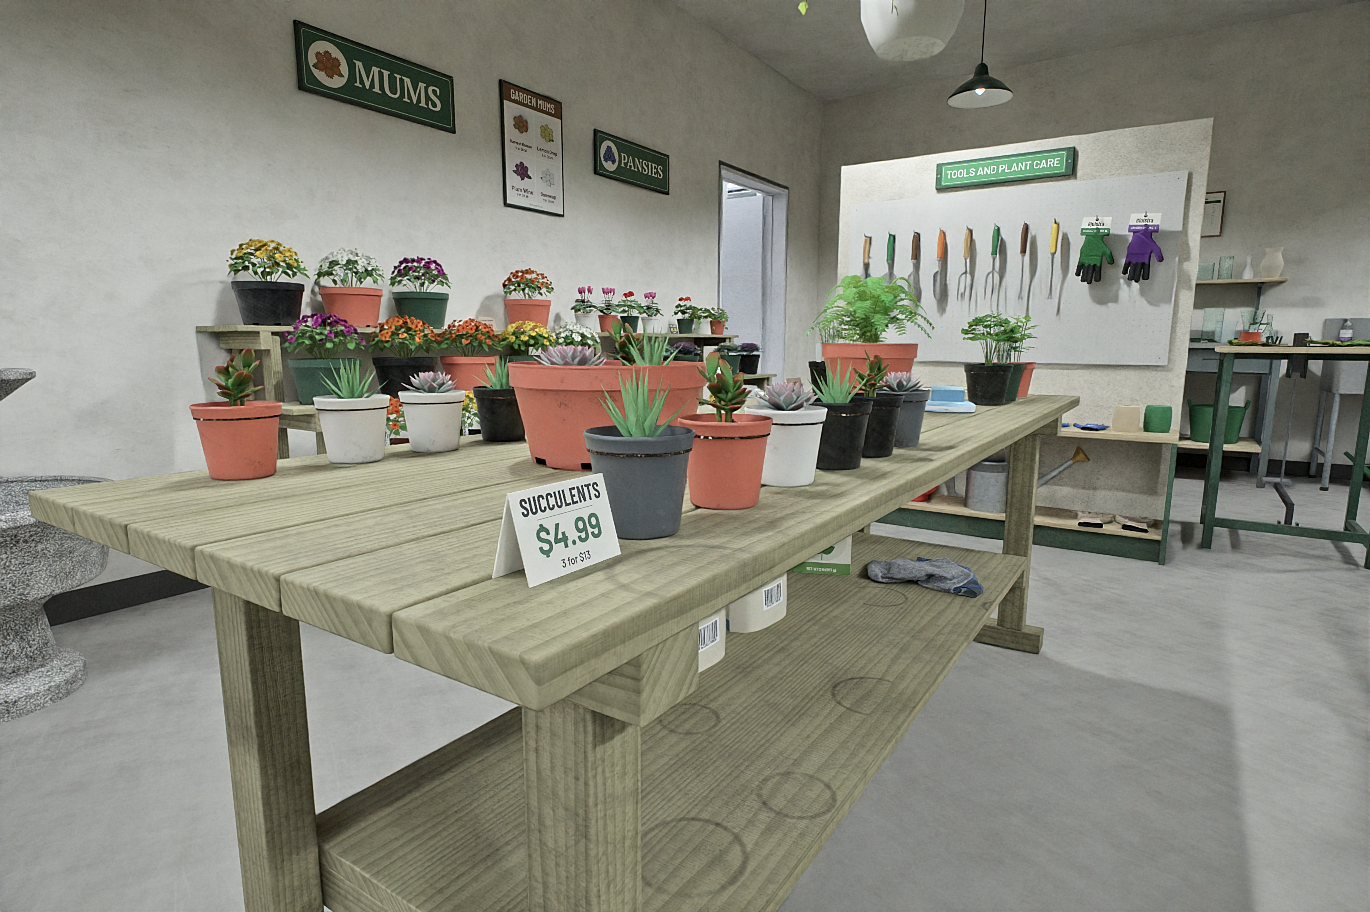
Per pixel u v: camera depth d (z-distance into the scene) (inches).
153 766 61.61
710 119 201.67
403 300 119.29
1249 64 194.35
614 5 165.75
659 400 22.06
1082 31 199.32
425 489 30.11
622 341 38.50
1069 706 72.39
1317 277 192.47
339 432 35.71
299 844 34.23
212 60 100.56
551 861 22.13
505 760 42.66
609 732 21.22
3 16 82.93
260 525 24.16
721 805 38.59
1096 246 126.24
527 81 146.87
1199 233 120.92
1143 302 125.92
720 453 25.92
